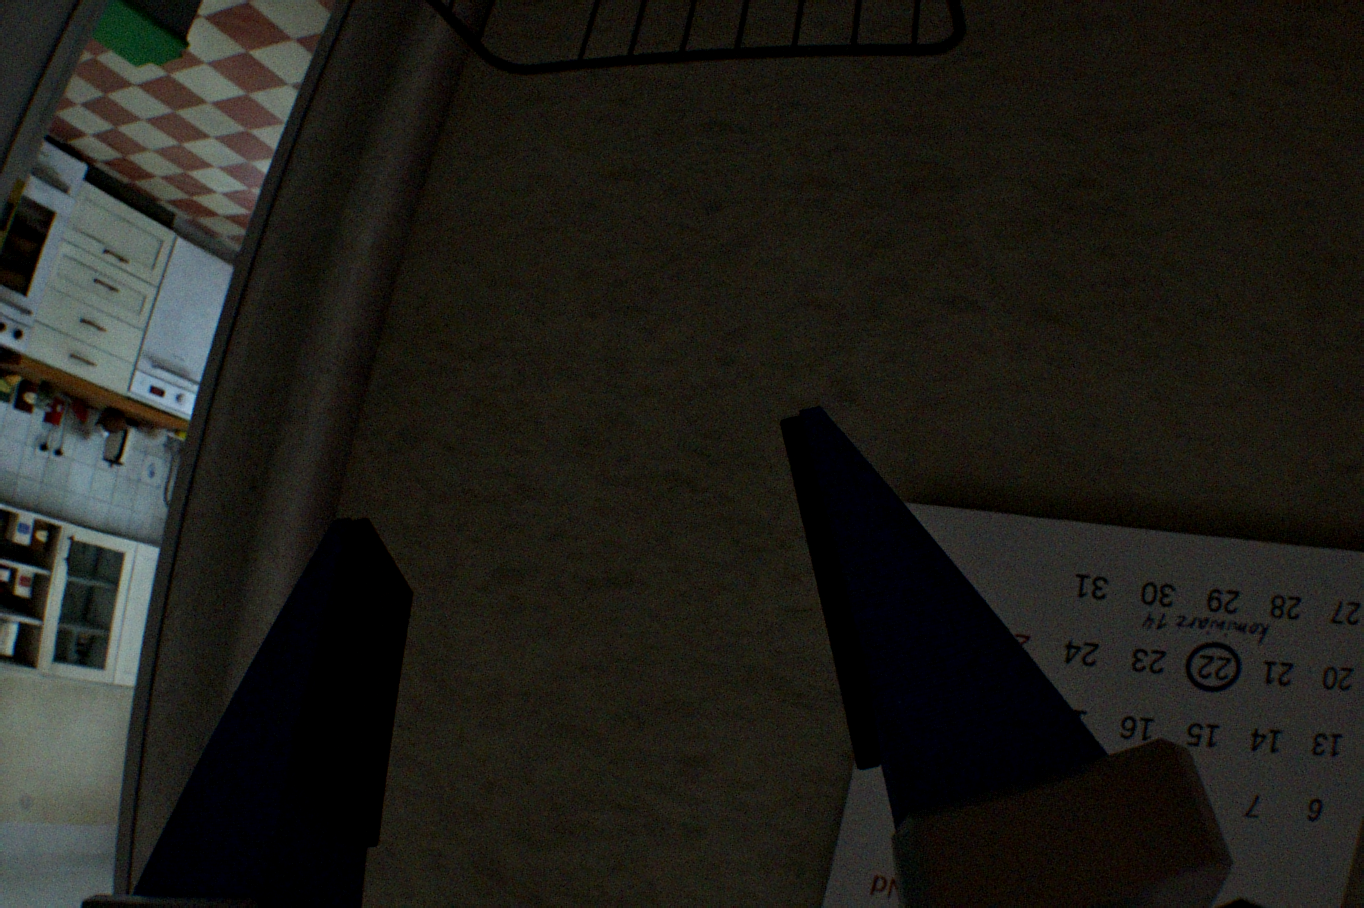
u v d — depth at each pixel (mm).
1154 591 370
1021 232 441
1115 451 399
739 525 459
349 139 614
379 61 627
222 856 65
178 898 61
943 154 467
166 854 66
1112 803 50
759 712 431
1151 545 375
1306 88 396
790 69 514
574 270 532
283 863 66
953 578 71
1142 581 373
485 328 545
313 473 538
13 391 3644
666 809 435
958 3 378
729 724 435
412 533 528
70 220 3296
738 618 447
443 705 494
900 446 439
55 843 3829
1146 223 417
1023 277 436
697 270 503
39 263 3151
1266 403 375
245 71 2554
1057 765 56
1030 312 430
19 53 1150
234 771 72
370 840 78
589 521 489
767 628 441
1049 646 382
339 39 648
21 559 3696
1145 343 405
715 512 465
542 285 538
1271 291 385
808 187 491
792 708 426
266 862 64
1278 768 327
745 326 484
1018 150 452
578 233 538
